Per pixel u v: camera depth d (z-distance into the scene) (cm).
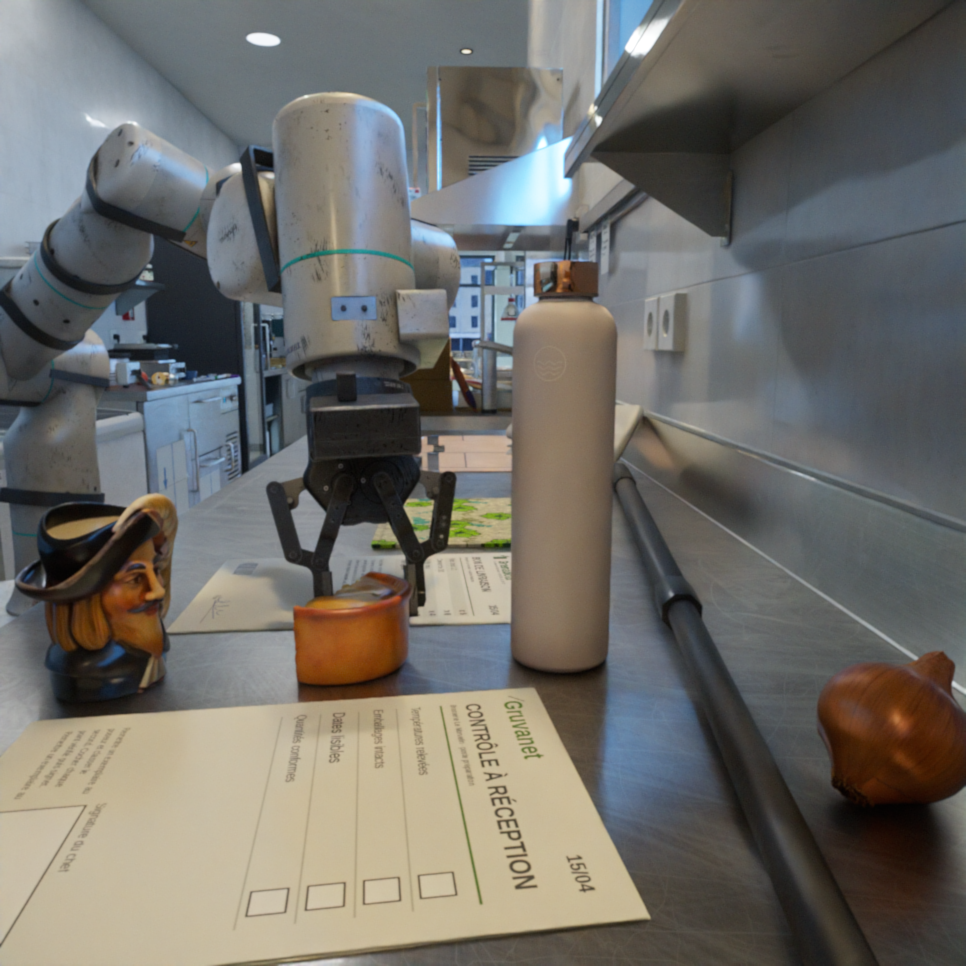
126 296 497.0
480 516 100.8
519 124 218.5
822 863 30.5
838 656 57.1
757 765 37.2
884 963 28.9
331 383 55.5
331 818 37.3
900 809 38.4
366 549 86.2
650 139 91.6
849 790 37.9
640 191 141.2
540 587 52.8
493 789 39.7
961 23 54.4
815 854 30.8
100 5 460.5
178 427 403.6
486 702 49.2
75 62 447.2
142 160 88.5
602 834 36.1
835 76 70.1
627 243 157.3
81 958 28.8
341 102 55.9
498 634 61.1
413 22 482.0
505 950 29.4
